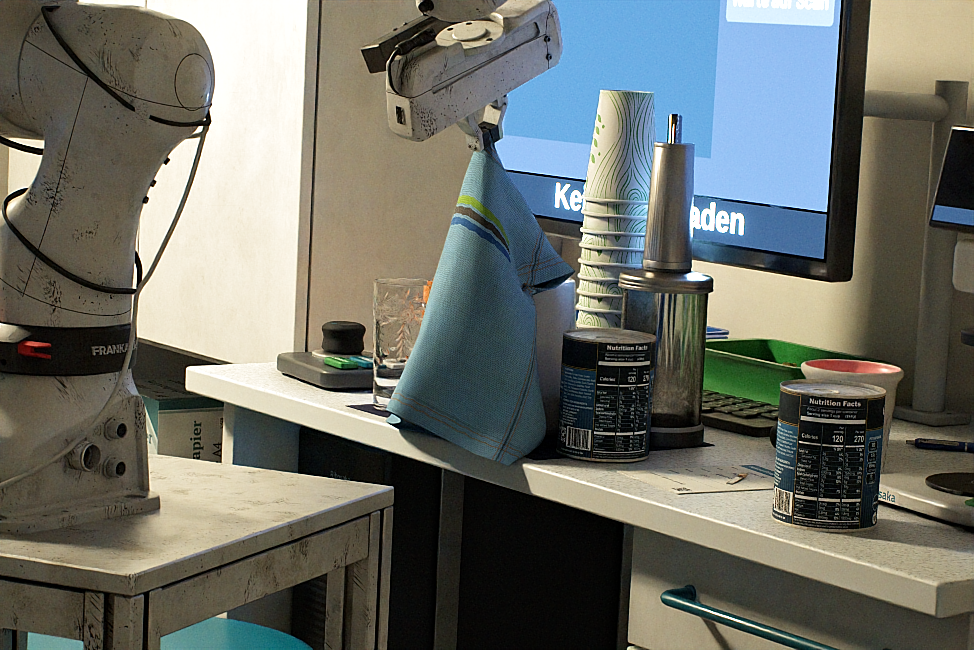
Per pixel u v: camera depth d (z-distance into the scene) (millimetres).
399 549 2711
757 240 2437
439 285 2342
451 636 2756
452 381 2318
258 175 3072
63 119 1886
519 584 2816
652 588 2225
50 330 1918
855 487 2048
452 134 3116
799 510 2055
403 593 2722
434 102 2254
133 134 1879
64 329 1920
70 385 1915
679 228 2403
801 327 2888
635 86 2578
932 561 1955
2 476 1861
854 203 2364
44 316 1920
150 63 1858
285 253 3028
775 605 2096
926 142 2720
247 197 3095
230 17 3113
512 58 2315
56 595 1760
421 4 2233
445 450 2392
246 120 3091
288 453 2837
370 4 3020
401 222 3088
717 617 2097
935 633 1950
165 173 3260
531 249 2370
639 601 2240
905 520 2114
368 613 2074
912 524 2099
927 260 2633
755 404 2629
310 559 1973
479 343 2316
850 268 2372
